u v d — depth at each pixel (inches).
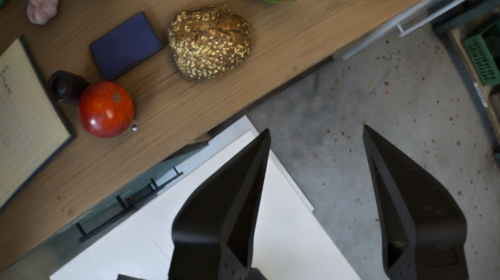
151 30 15.13
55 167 15.42
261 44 15.92
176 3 15.65
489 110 48.80
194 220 3.94
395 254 4.52
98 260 15.33
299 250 15.89
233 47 14.58
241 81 15.90
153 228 15.48
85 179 15.54
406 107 52.61
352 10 16.15
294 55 16.02
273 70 15.98
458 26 48.01
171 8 15.64
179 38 14.46
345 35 16.15
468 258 54.13
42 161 14.90
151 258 15.49
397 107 52.51
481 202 54.01
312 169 51.85
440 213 3.28
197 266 3.76
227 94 15.88
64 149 15.44
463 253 3.06
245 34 15.22
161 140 15.74
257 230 15.76
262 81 15.96
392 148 4.80
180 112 15.77
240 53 14.88
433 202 3.48
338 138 52.00
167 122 15.74
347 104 52.00
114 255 15.38
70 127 15.29
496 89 47.99
